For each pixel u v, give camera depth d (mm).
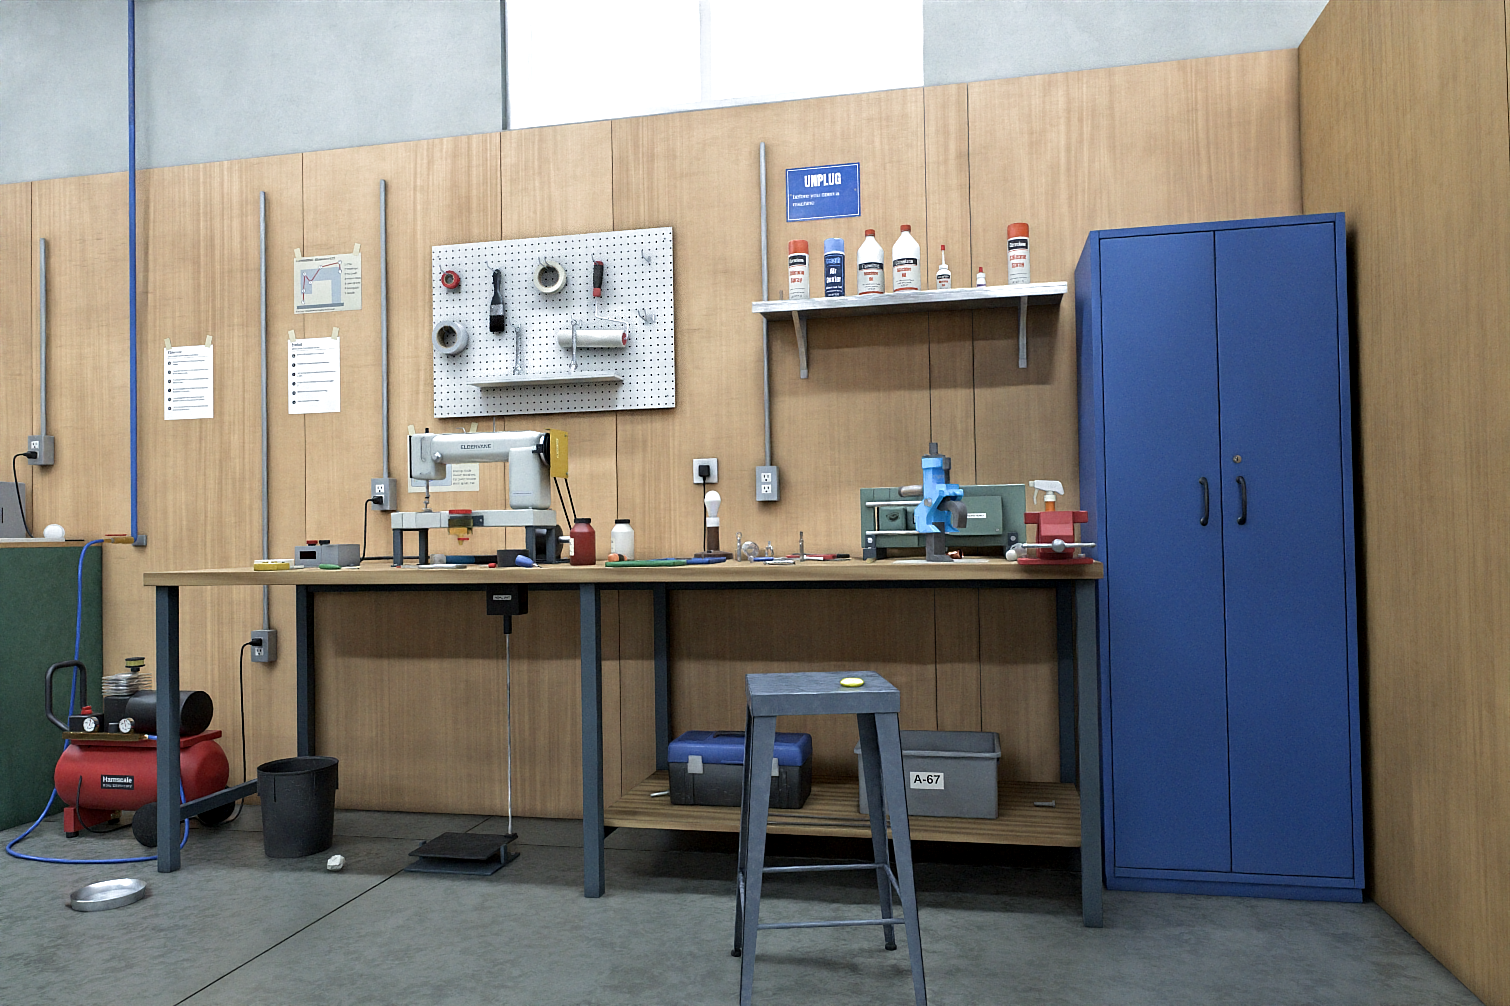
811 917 2619
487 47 3693
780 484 3434
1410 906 2436
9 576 3594
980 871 2947
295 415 3817
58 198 4051
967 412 3311
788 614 3422
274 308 3843
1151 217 3204
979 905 2682
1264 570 2702
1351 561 2660
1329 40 2850
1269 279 2711
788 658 3419
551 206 3620
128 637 3952
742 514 3459
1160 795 2747
